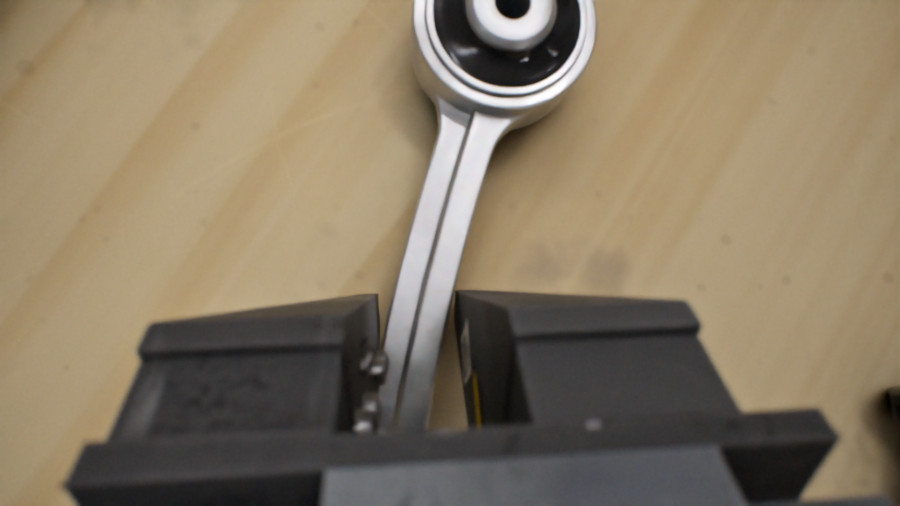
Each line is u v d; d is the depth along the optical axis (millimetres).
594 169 189
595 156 190
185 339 74
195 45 180
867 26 204
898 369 194
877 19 205
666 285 188
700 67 196
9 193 171
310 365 74
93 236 172
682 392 72
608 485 58
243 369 73
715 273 190
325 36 184
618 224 189
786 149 197
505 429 63
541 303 86
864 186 199
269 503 61
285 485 60
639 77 194
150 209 174
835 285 194
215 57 180
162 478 58
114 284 171
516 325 77
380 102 184
